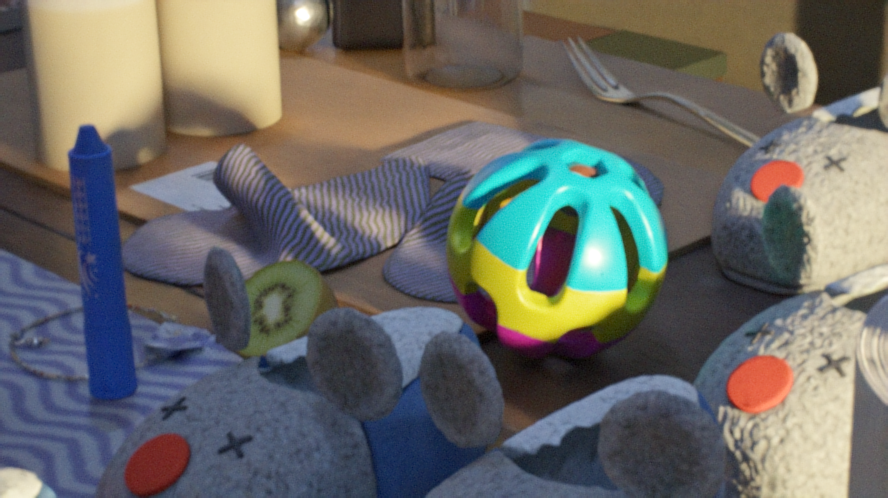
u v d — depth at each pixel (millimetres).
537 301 700
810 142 805
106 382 712
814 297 647
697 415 505
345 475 575
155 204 899
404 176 889
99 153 683
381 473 587
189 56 977
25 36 936
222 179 844
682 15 3024
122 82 933
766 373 618
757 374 619
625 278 699
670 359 737
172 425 586
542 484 527
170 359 747
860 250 784
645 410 509
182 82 984
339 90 1060
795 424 604
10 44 1181
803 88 825
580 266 691
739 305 783
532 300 700
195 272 824
